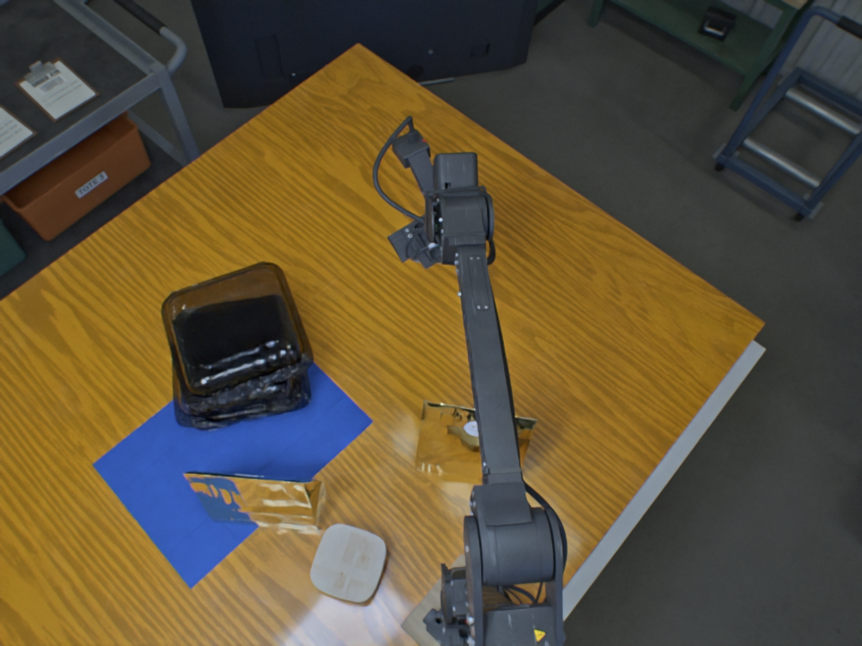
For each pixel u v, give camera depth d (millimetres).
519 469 658
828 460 2085
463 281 771
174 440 1246
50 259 1737
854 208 2531
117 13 2908
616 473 1240
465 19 2489
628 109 2727
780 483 2048
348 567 1096
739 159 2435
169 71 1603
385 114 1621
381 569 1096
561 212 1503
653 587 1904
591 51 2873
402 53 2561
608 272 1435
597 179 2560
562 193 1527
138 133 1767
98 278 1397
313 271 1418
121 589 1128
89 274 1401
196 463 1228
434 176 903
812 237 2465
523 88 2764
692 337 1370
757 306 2327
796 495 2033
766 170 2602
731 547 1959
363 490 1214
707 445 2097
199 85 2727
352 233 1463
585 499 1217
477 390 702
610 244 1468
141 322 1354
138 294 1383
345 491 1212
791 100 2602
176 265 1416
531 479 1231
